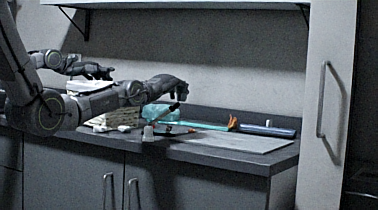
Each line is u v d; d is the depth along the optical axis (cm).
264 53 189.6
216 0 171.8
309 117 128.2
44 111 106.2
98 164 158.4
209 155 134.9
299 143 161.5
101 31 230.4
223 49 198.5
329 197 126.3
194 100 206.5
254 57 191.8
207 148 143.9
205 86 203.5
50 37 248.0
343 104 123.4
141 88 137.5
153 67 216.2
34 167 174.4
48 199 171.6
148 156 148.0
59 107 109.9
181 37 208.2
